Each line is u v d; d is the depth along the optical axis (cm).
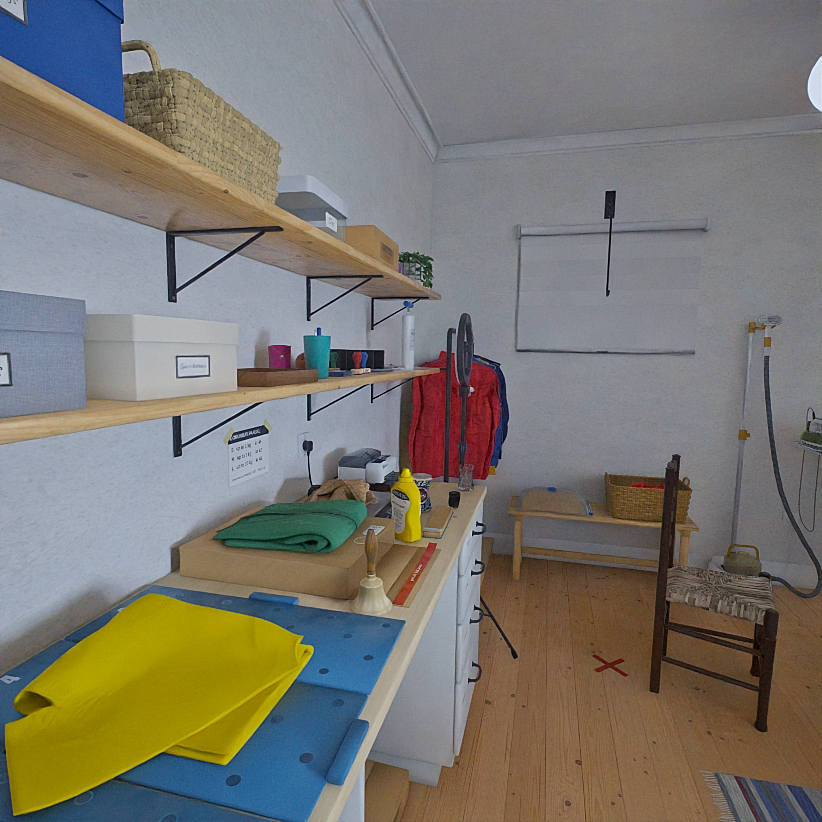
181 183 79.7
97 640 78.0
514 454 356.3
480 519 194.2
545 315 338.9
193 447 125.1
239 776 61.1
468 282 352.3
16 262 81.9
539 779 171.9
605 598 300.4
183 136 79.8
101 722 67.4
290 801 57.8
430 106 284.8
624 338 328.1
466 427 284.4
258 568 111.9
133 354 71.9
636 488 298.3
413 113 288.0
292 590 110.0
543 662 237.2
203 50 122.4
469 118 298.7
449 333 267.1
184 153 79.7
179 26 114.4
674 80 254.3
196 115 81.3
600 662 237.8
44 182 80.2
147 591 107.3
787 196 300.4
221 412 135.2
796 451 312.6
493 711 204.2
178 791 59.0
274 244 124.6
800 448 311.9
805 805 163.0
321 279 184.4
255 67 143.4
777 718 202.6
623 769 176.5
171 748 64.8
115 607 100.5
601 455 341.7
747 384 305.4
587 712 204.4
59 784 58.5
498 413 278.0
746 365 314.7
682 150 311.6
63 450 91.3
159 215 99.1
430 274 233.9
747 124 298.2
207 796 58.3
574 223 331.3
